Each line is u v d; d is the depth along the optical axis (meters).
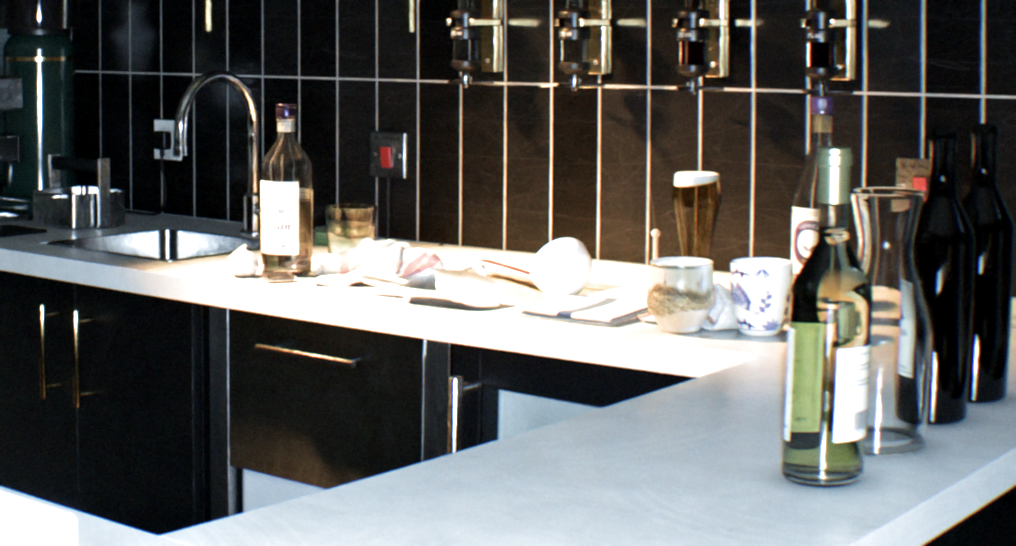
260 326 2.770
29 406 3.161
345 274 2.776
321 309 2.610
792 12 2.687
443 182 3.199
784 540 1.315
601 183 2.954
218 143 3.613
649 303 2.264
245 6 3.549
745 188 2.755
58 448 3.105
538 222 3.049
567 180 3.004
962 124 2.483
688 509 1.419
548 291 2.529
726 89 2.777
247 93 3.361
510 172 3.091
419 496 1.489
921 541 1.397
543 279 2.521
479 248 3.143
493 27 3.095
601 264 2.915
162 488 2.910
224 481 2.839
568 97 2.999
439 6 3.196
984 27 2.454
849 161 1.474
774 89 2.714
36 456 3.152
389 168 3.282
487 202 3.128
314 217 3.428
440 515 1.428
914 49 2.538
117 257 3.052
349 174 3.361
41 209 3.517
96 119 3.886
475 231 3.149
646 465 1.573
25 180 3.645
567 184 3.004
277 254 2.814
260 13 3.519
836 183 1.474
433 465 1.596
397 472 1.573
